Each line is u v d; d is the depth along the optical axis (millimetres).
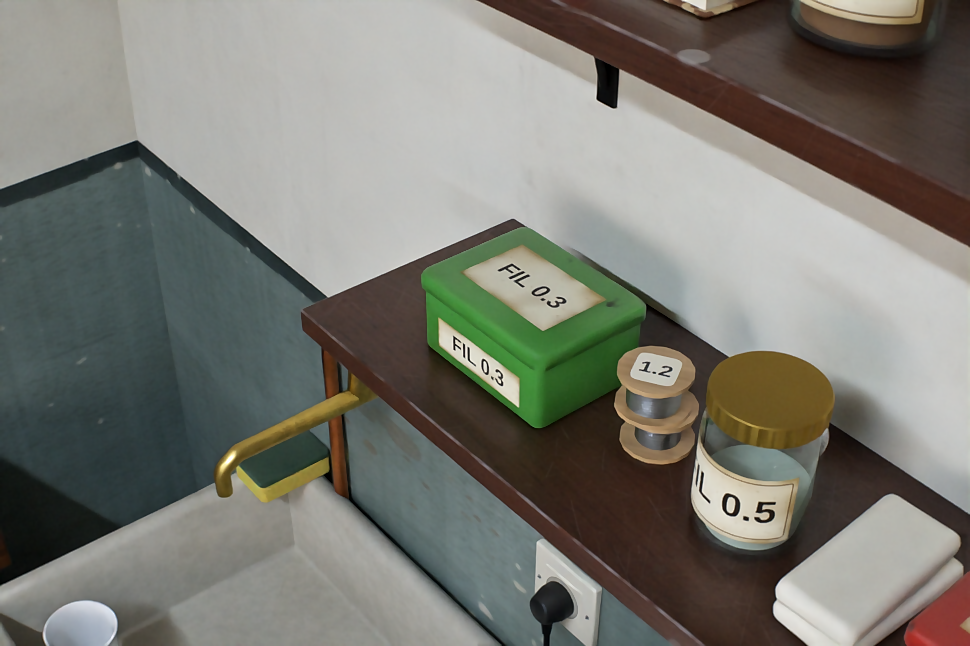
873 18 529
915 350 760
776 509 712
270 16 1246
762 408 695
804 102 508
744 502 712
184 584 1529
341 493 1502
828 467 805
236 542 1554
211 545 1529
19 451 1757
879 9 526
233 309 1601
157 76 1528
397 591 1418
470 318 841
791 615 689
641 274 943
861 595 675
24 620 1389
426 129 1099
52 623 1359
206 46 1387
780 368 723
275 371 1566
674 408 797
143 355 1826
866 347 792
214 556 1540
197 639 1497
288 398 1565
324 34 1176
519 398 835
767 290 845
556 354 803
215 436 1841
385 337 915
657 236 913
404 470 1381
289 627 1516
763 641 692
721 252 867
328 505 1494
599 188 945
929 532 713
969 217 453
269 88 1303
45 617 1408
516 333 816
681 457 811
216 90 1407
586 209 966
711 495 726
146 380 1850
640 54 560
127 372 1821
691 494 758
